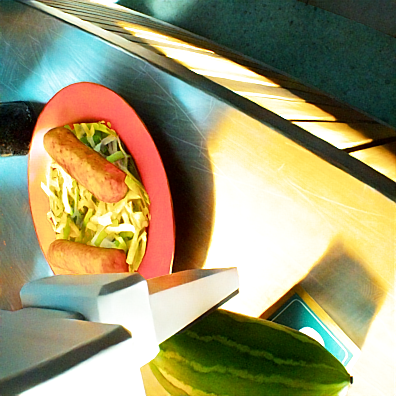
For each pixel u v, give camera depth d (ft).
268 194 0.713
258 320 0.291
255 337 0.267
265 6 3.694
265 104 1.226
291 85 2.206
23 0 1.299
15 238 1.512
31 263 1.442
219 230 0.801
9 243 1.569
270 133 0.691
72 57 1.056
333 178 0.627
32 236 1.392
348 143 1.170
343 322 0.648
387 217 0.576
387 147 1.474
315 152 0.643
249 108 0.748
